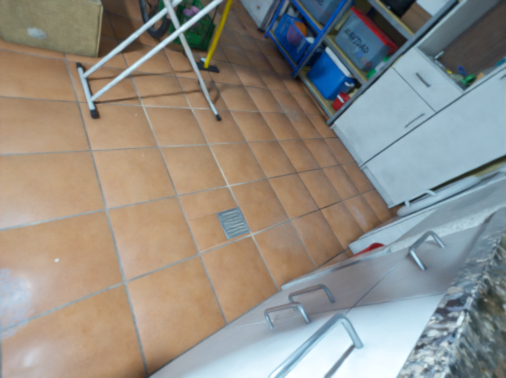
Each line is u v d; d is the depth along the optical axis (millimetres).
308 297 639
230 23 2559
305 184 1656
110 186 998
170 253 970
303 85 2607
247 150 1553
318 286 501
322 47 2553
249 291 1044
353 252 1504
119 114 1218
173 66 1658
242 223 1225
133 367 737
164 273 919
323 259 1358
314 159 1889
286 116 2045
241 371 369
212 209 1181
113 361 724
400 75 1821
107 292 803
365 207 1872
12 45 1141
